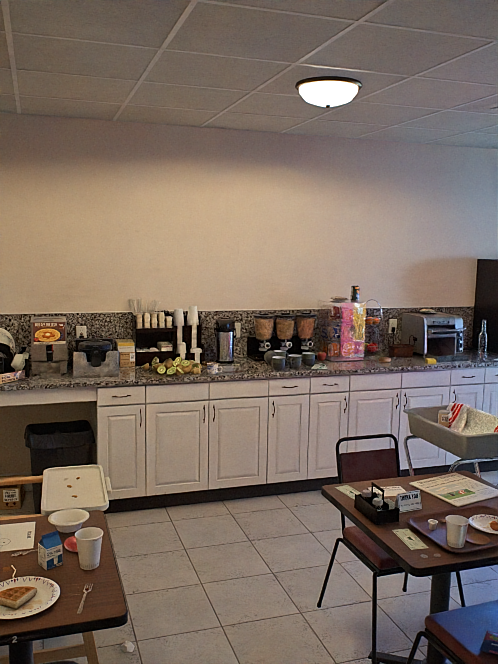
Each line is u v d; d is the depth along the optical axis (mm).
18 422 4556
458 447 3088
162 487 4289
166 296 4757
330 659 2827
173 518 4221
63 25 2476
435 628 2308
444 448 3198
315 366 4614
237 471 4441
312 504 4490
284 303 5053
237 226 4850
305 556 3746
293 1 2182
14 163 4317
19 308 4453
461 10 2236
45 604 1846
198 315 4810
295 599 3295
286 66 2998
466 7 2207
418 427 3389
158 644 2908
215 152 4722
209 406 4314
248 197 4845
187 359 4628
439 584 2604
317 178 4994
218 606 3219
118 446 4160
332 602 3274
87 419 4703
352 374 4631
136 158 4556
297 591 3371
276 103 3811
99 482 2847
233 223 4837
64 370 4242
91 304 4599
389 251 5273
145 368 4405
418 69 3008
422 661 2710
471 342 5621
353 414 4660
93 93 3639
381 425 4746
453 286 5508
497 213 5543
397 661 2743
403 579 3511
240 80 3278
